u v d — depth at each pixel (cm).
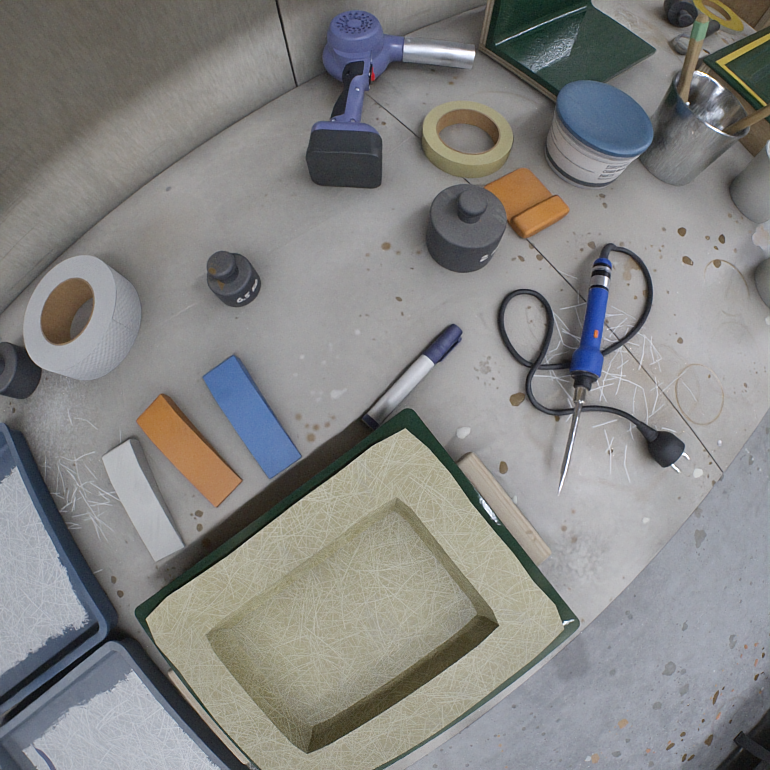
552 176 47.0
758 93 44.5
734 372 42.5
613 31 50.8
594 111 39.8
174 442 38.0
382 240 44.6
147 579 36.7
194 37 34.4
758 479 123.4
